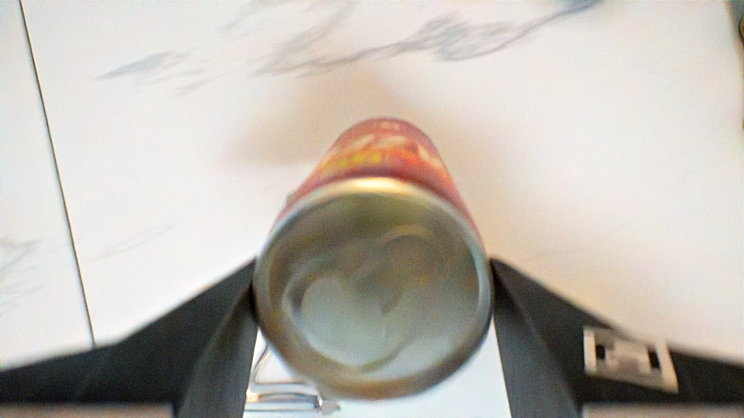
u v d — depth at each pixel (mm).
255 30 475
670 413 71
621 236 378
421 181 116
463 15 465
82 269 396
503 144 413
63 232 409
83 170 430
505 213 390
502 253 379
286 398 347
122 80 463
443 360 123
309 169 416
